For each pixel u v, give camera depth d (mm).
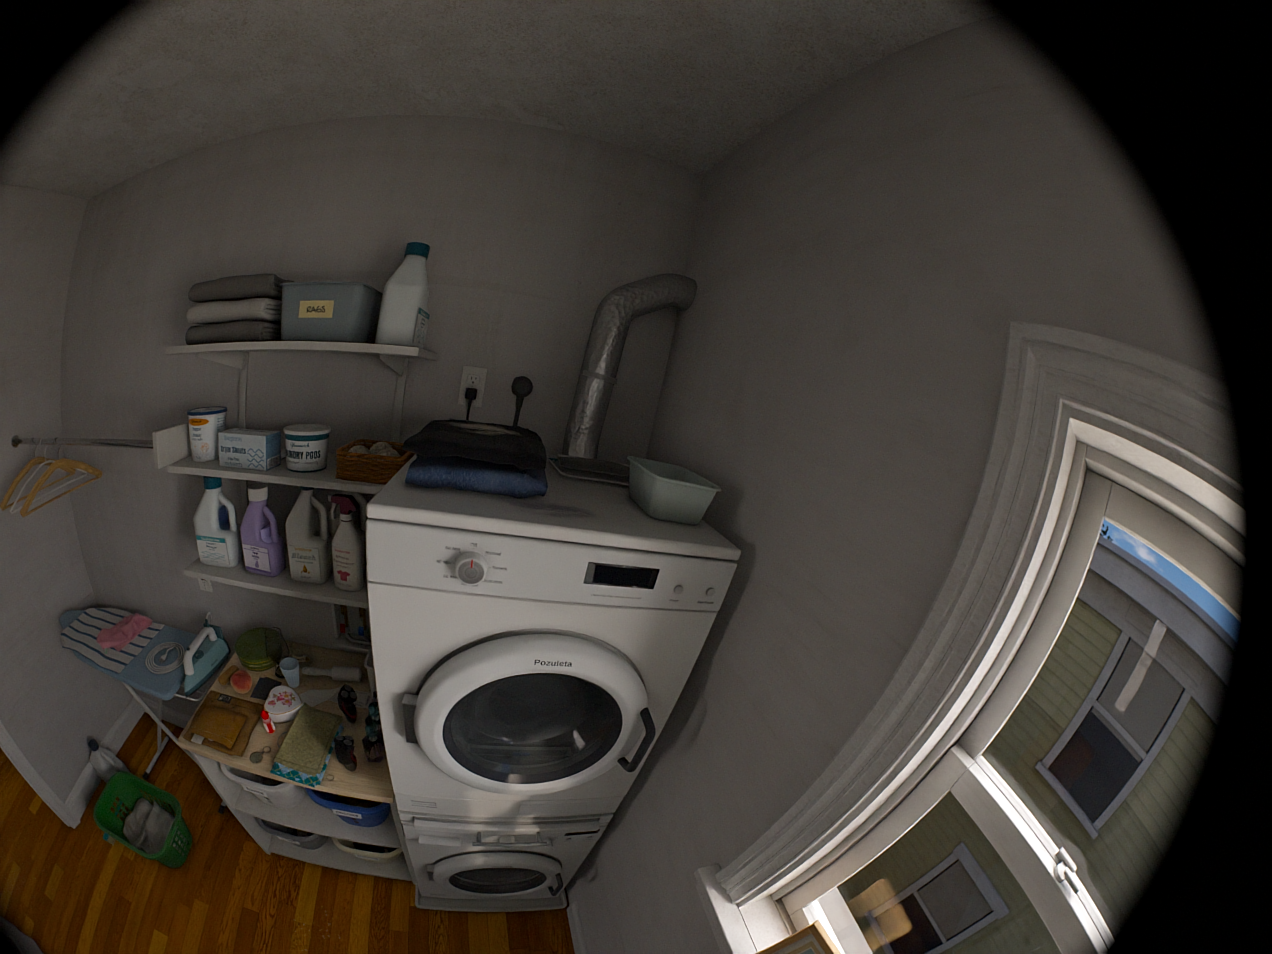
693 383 936
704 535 658
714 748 667
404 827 834
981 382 240
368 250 835
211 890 722
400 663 611
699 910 535
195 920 547
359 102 547
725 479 775
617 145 793
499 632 613
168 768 1114
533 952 991
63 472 752
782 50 249
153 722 1282
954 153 150
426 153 733
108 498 889
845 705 406
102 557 962
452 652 625
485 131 728
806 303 526
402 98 568
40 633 594
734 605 698
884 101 202
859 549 431
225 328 640
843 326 450
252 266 762
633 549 597
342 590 965
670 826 736
